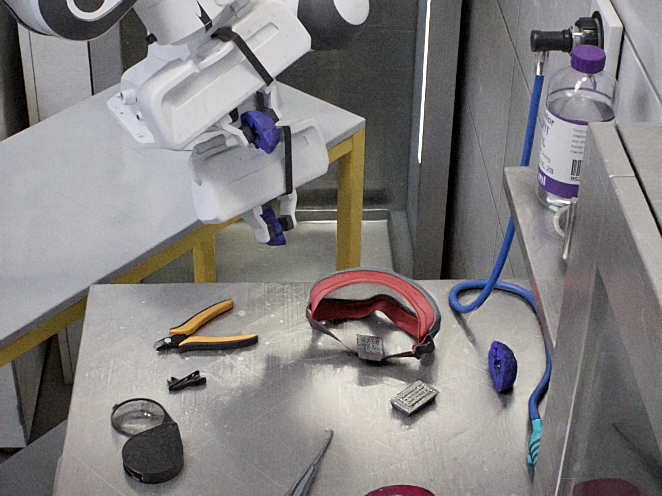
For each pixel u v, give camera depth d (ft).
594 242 2.881
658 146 2.842
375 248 9.962
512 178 4.413
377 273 5.160
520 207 4.272
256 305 5.369
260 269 9.723
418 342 5.012
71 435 4.728
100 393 4.917
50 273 5.634
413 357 5.119
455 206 8.569
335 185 10.244
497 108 6.920
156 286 5.460
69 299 5.507
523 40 6.166
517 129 6.368
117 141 6.531
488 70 7.181
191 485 4.540
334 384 4.984
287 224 5.113
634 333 2.563
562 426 3.220
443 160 8.292
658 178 2.735
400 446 4.717
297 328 5.253
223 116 4.586
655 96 4.045
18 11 4.451
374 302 5.331
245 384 4.975
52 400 9.115
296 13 4.833
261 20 4.568
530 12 5.982
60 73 7.803
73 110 6.780
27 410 8.493
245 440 4.729
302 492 4.449
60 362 9.447
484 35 7.288
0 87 7.750
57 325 5.519
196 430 4.766
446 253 9.043
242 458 4.654
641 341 2.514
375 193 10.304
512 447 4.719
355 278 5.153
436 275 8.825
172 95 4.475
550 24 5.559
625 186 2.707
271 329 5.245
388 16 9.411
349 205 6.982
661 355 2.381
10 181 6.222
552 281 3.949
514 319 5.321
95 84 7.859
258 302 5.385
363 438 4.748
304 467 4.623
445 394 4.947
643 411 3.399
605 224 2.782
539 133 5.845
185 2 4.335
